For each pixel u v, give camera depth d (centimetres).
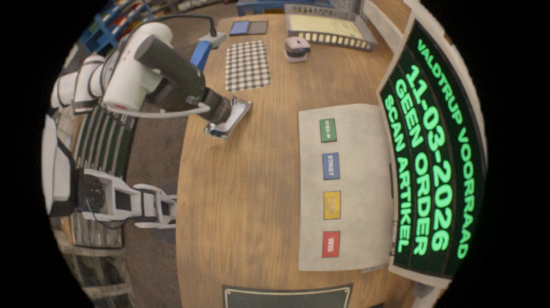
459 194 9.8
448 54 7.4
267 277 38.9
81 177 33.4
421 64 15.1
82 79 19.0
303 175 42.5
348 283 35.9
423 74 15.5
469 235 5.5
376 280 34.6
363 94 49.5
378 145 37.4
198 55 26.6
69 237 52.7
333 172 39.2
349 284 35.5
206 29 200.0
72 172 27.8
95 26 53.4
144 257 126.8
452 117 11.0
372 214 33.6
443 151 14.0
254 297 37.2
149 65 15.3
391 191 33.9
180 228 44.0
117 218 48.6
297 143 47.2
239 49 58.8
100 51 99.3
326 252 35.1
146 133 160.4
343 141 40.4
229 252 41.4
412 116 21.4
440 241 11.7
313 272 38.2
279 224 42.3
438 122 14.6
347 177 38.1
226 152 48.4
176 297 114.6
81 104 21.2
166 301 112.9
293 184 44.6
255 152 47.6
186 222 44.3
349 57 54.2
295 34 53.5
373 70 52.0
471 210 6.5
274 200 44.0
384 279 34.2
